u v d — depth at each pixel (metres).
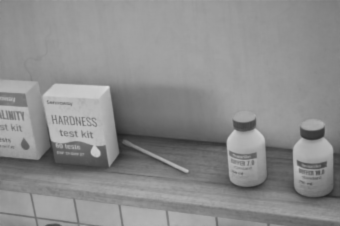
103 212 1.644
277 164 1.385
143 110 1.506
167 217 1.590
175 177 1.382
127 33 1.443
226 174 1.374
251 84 1.400
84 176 1.416
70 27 1.480
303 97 1.376
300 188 1.286
